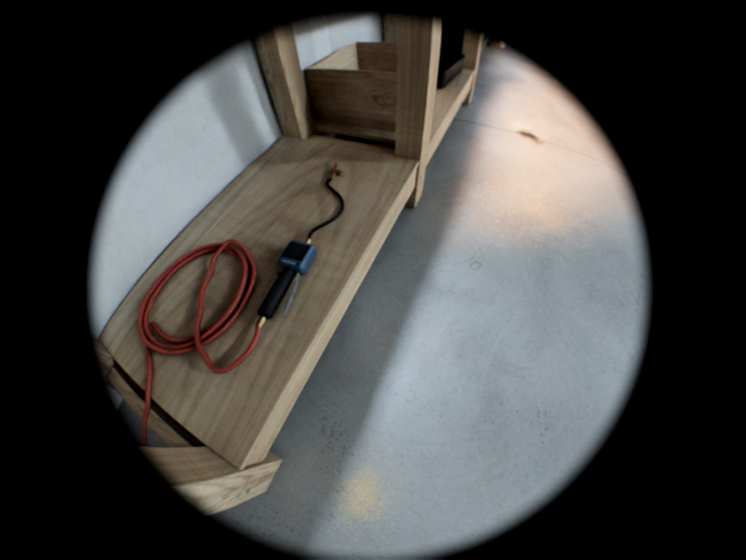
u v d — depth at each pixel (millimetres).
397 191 701
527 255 815
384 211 665
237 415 434
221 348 500
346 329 725
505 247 837
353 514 501
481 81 1579
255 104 755
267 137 863
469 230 882
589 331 671
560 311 709
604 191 966
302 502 517
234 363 459
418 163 774
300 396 640
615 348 637
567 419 563
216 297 563
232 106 684
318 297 547
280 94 755
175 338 506
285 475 548
